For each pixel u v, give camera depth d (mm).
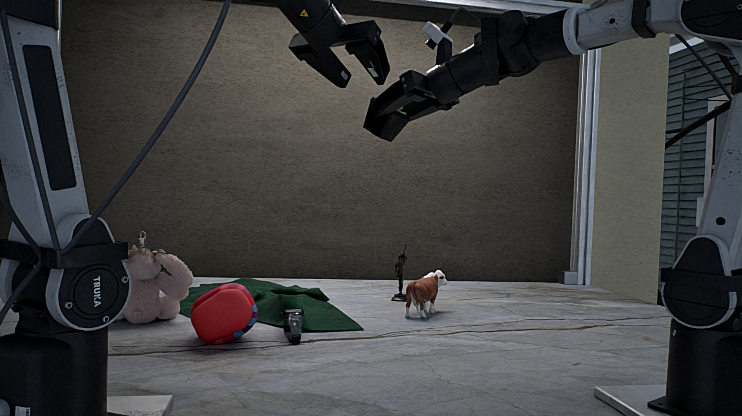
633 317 1064
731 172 508
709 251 504
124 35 1367
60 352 402
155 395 554
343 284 1327
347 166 1469
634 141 1612
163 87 1385
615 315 1077
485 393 600
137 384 583
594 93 1482
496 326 935
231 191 1419
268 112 1431
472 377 653
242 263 1428
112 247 421
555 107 1567
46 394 391
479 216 1535
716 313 499
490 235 1542
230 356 698
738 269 536
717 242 499
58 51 403
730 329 513
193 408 524
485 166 1535
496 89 1536
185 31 1391
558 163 1572
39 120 391
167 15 1383
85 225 371
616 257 1610
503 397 590
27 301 416
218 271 1418
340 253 1471
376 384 614
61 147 406
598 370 703
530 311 1082
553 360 741
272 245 1440
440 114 1510
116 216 1373
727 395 501
